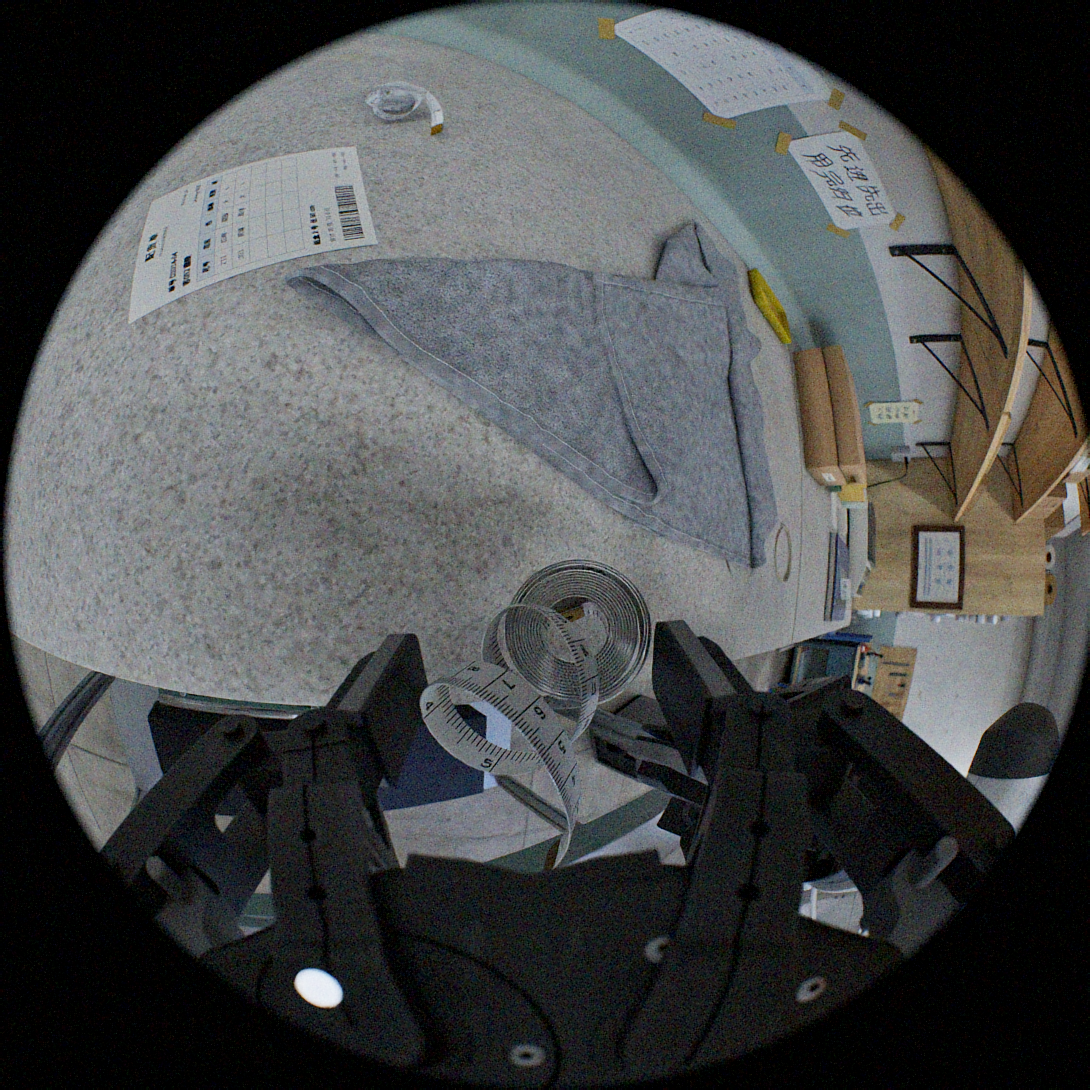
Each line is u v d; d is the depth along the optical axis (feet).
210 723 1.723
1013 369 0.596
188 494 0.375
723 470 1.265
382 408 0.570
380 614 0.577
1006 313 0.443
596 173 0.905
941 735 6.810
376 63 0.316
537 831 4.557
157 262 0.239
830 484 2.335
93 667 0.233
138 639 0.309
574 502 0.835
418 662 0.328
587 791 5.165
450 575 0.656
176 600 0.362
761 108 0.599
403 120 0.472
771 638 1.688
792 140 0.722
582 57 0.546
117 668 0.271
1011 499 2.147
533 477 0.765
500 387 0.682
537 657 0.382
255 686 0.438
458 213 0.619
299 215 0.408
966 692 6.459
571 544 0.830
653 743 0.351
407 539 0.606
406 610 0.605
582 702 0.293
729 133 0.844
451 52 0.448
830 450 1.980
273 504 0.466
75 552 0.223
